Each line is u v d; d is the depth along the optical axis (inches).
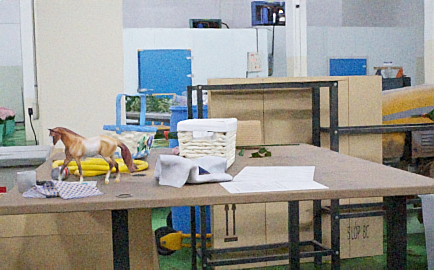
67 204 52.40
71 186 56.33
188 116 127.59
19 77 836.23
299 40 687.93
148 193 56.13
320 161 77.74
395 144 159.55
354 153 139.65
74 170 68.88
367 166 71.54
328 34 764.69
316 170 69.15
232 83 122.31
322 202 138.44
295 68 686.68
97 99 149.58
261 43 702.37
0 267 77.95
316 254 126.44
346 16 968.03
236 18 927.40
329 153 87.19
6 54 829.38
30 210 52.03
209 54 684.00
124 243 58.67
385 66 792.50
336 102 125.41
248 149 96.37
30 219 78.41
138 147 83.54
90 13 147.89
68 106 147.55
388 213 63.00
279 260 136.72
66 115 147.53
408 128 129.91
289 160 79.74
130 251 79.99
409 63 803.37
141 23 883.42
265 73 706.01
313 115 134.54
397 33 795.18
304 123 136.22
